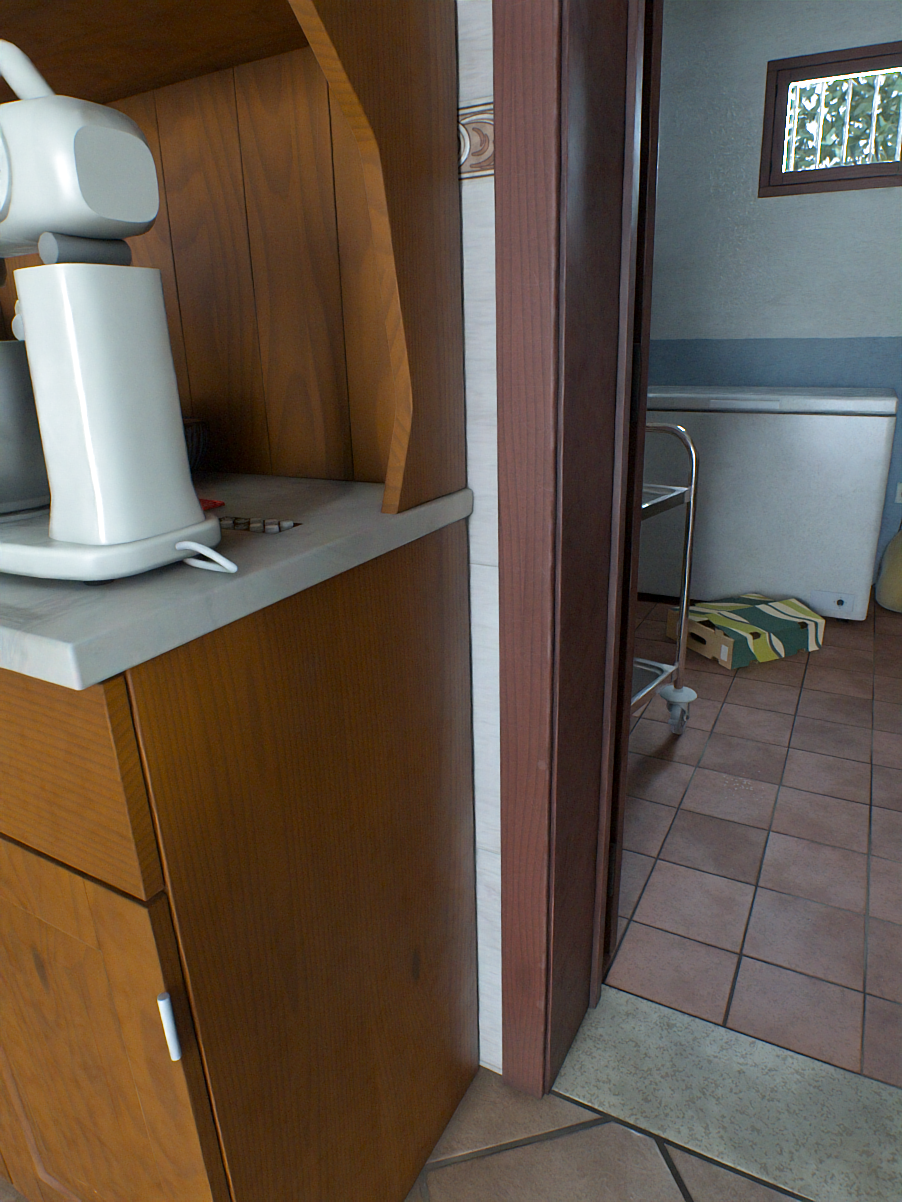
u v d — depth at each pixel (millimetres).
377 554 692
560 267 732
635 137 830
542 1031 1043
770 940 1369
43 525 591
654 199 956
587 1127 1049
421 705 822
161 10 667
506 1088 1109
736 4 2862
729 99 2974
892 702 2239
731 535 2902
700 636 2775
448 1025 1009
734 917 1428
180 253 931
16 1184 880
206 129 859
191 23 698
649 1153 1009
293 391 911
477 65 712
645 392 1034
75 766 503
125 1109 653
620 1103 1080
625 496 978
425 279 716
